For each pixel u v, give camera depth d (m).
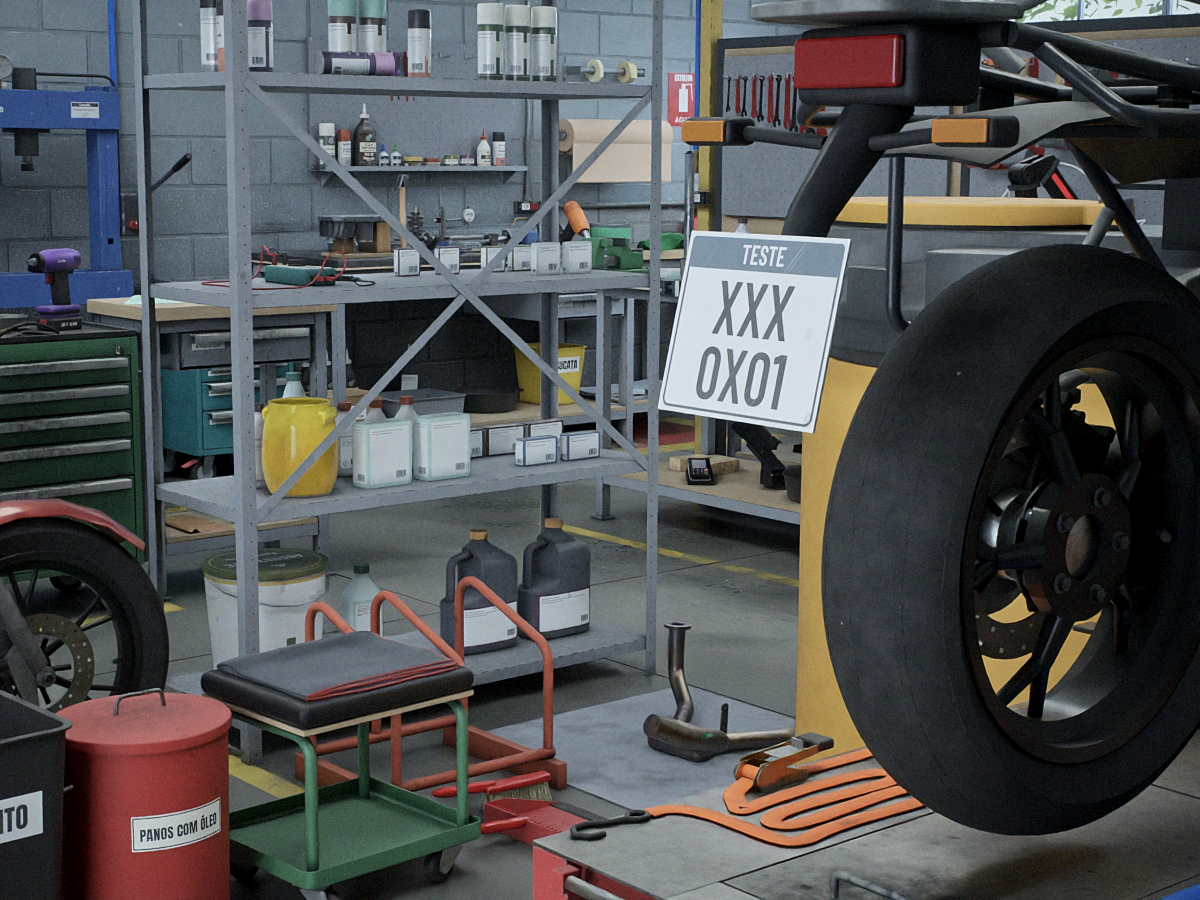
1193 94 2.037
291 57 8.231
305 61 8.277
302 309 5.962
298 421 4.350
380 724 4.263
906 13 1.715
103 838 3.215
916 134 1.731
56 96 7.180
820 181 1.777
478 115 8.868
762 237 1.760
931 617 1.860
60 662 5.132
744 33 9.898
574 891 2.076
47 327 5.402
